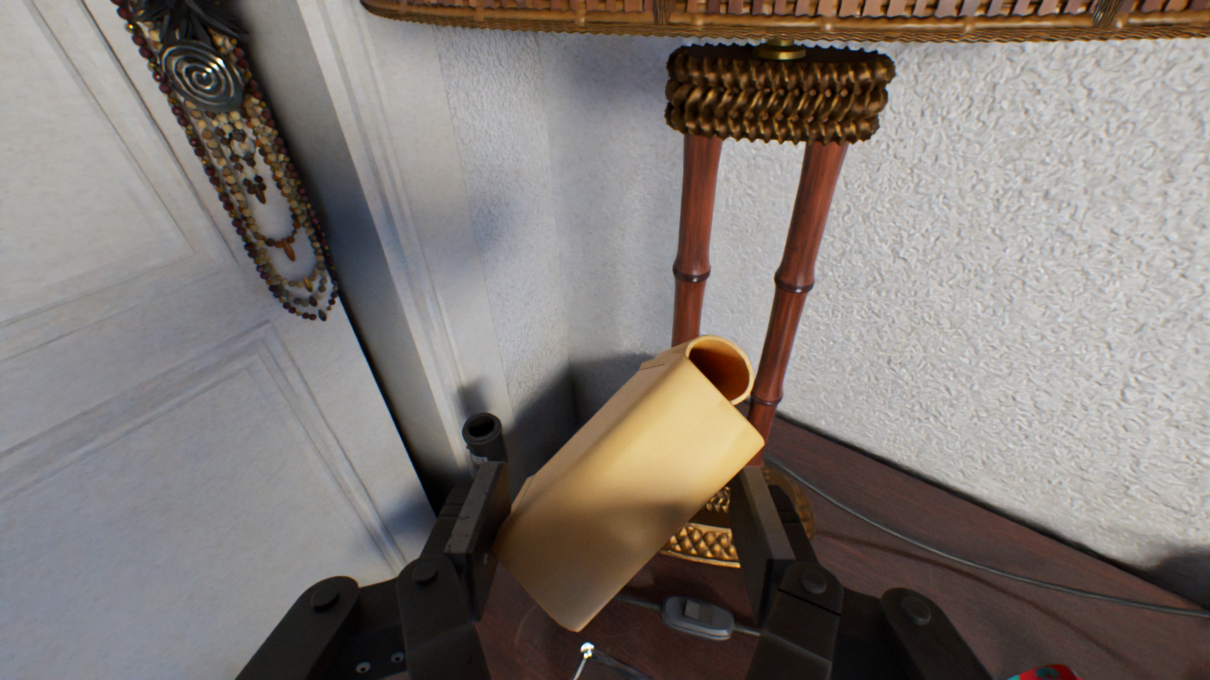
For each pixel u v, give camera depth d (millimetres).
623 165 608
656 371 155
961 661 91
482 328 653
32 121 312
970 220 430
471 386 674
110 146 338
